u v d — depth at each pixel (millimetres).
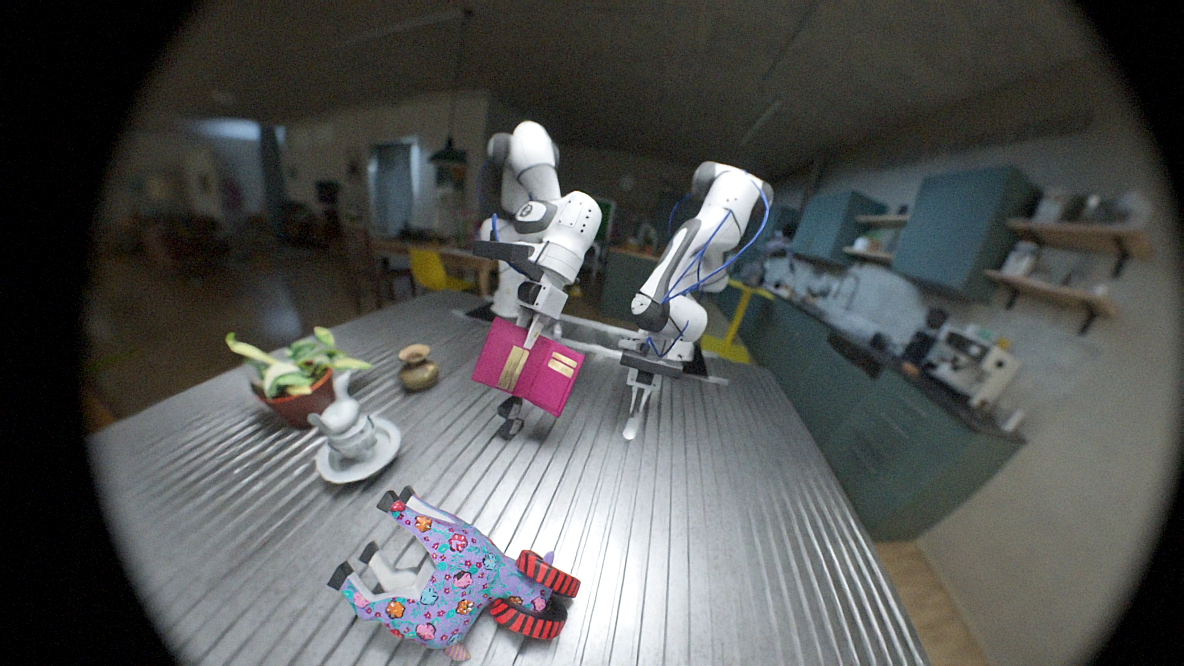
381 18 1094
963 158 980
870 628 233
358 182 3432
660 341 575
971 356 754
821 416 1559
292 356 322
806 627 248
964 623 509
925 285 1272
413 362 498
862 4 699
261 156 2710
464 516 323
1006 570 471
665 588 306
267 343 1150
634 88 2458
